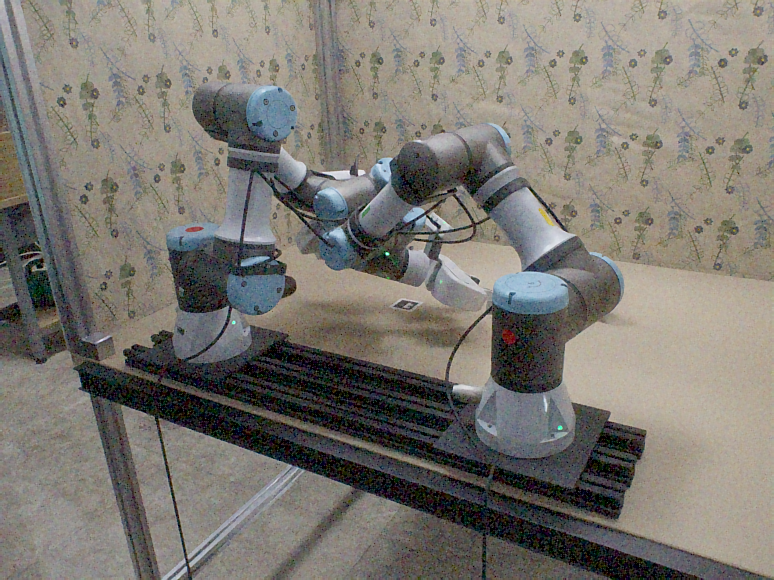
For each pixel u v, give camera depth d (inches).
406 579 68.80
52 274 45.27
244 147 36.45
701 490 31.81
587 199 59.77
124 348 48.15
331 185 42.78
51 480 86.14
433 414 36.62
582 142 58.19
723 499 31.18
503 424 32.36
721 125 52.37
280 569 70.73
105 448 51.00
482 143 35.54
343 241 38.95
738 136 52.06
